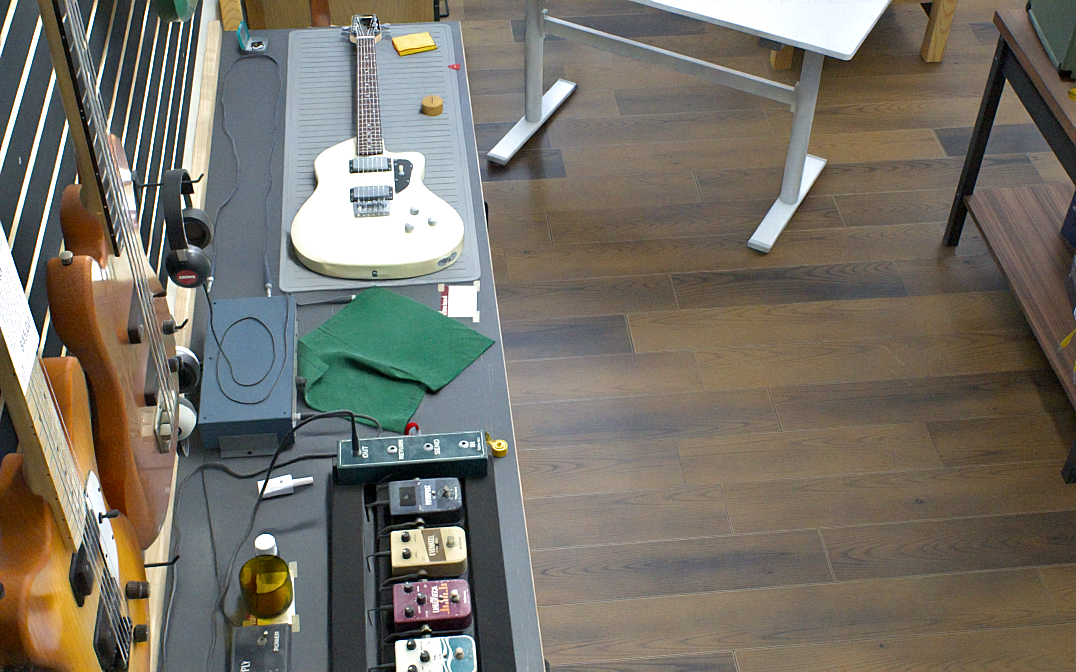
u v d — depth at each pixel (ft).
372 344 8.651
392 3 14.106
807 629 10.298
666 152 14.624
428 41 11.141
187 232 7.879
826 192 14.152
